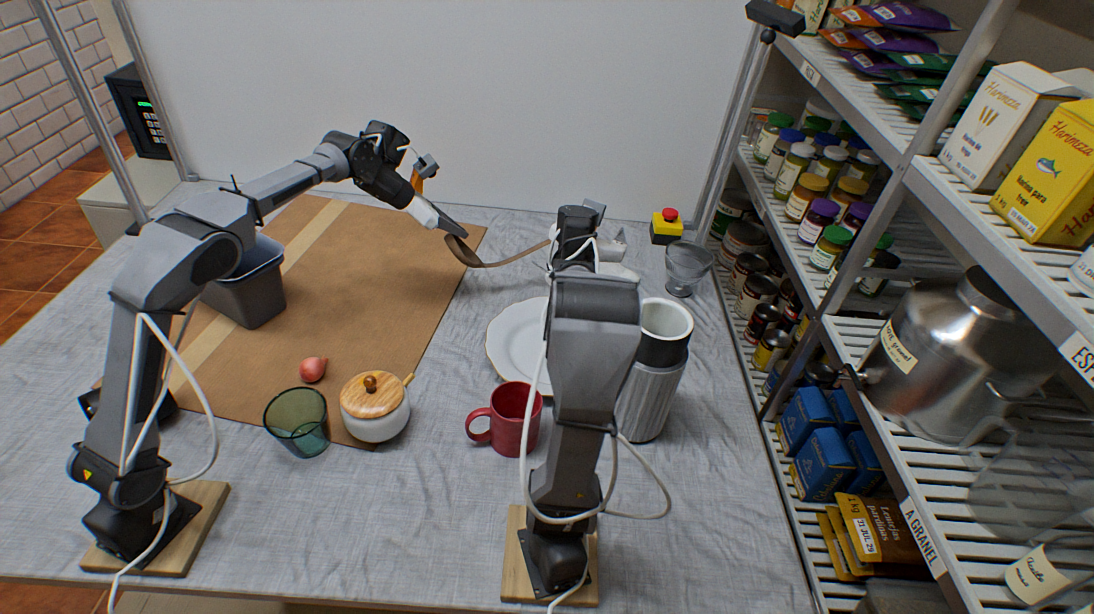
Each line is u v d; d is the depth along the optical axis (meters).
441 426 0.915
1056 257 0.728
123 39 1.909
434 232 1.324
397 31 1.164
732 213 1.987
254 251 1.041
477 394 0.972
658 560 0.779
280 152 1.358
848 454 1.183
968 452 0.948
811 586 1.150
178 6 1.147
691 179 1.367
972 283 0.866
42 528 0.736
